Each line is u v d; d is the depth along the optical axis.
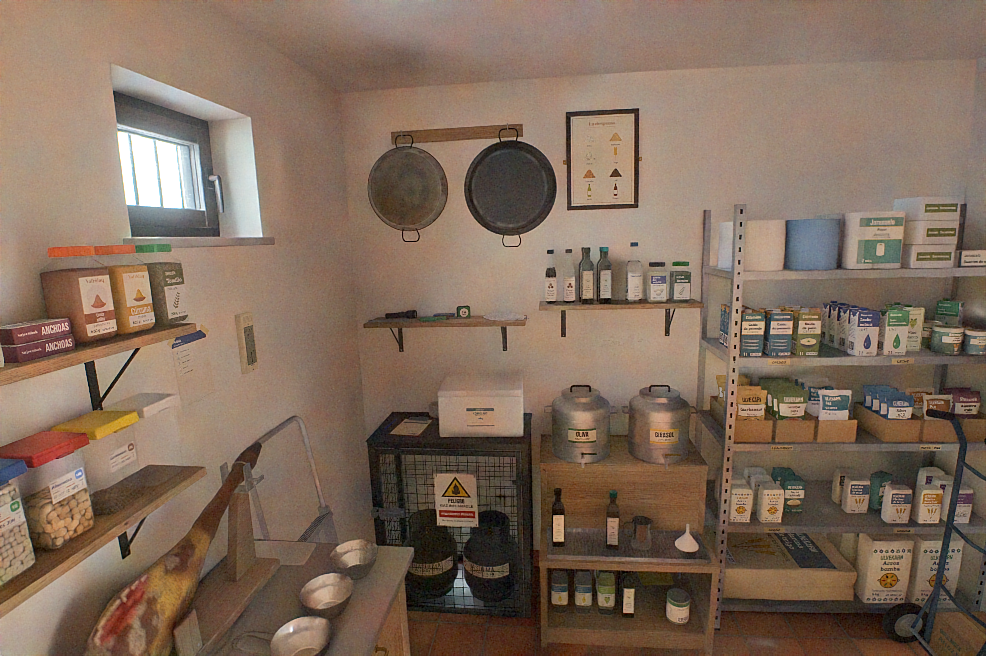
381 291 2.677
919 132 2.235
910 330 2.070
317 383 2.252
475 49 2.002
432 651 2.261
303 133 2.137
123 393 1.208
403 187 2.500
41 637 0.976
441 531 2.673
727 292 2.468
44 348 0.844
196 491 1.459
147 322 1.080
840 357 2.033
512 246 2.546
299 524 2.063
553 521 2.222
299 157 2.103
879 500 2.252
